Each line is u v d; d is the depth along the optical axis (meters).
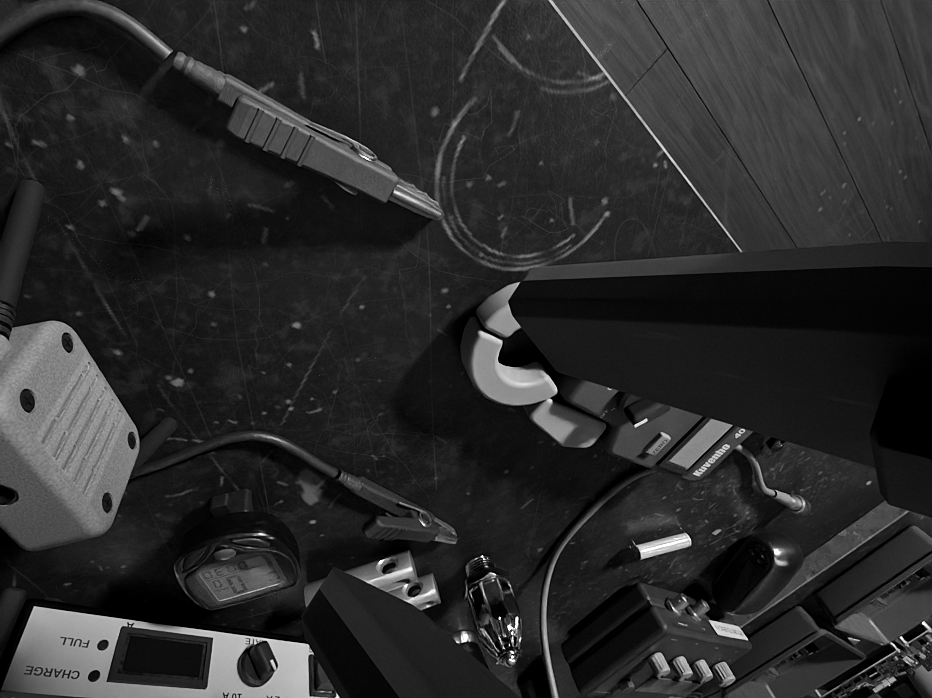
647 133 0.208
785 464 0.385
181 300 0.196
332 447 0.257
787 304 0.050
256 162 0.176
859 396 0.053
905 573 0.499
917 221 1.363
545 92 0.189
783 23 0.970
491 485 0.306
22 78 0.148
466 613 0.382
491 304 0.217
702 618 0.437
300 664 0.313
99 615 0.262
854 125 1.141
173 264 0.188
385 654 0.055
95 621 0.258
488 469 0.298
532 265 0.229
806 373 0.055
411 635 0.062
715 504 0.390
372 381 0.241
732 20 0.942
